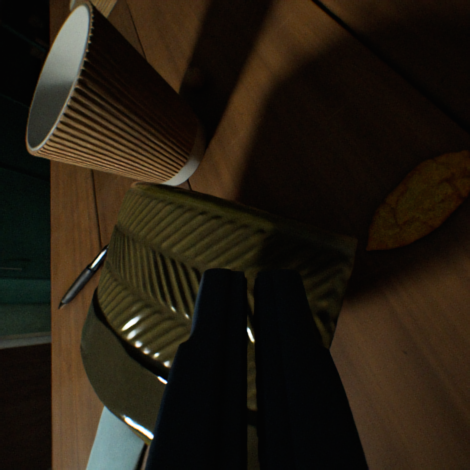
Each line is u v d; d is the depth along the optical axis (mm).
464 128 124
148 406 86
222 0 259
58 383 323
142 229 100
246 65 219
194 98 257
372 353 125
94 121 155
